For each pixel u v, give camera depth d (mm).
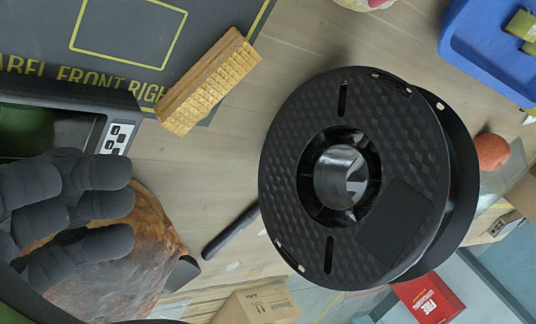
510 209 1209
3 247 143
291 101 430
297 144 420
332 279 376
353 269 362
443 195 314
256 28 355
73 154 156
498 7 504
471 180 360
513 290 3821
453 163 359
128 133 328
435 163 320
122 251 172
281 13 360
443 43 447
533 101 677
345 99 388
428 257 379
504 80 593
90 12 281
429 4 444
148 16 303
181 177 439
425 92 396
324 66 430
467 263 3976
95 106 298
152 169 411
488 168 721
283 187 428
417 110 335
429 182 322
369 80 368
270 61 391
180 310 2155
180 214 480
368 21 417
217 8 325
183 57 340
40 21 270
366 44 439
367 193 371
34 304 85
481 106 667
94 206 166
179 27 320
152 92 348
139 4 294
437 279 4060
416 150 332
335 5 383
